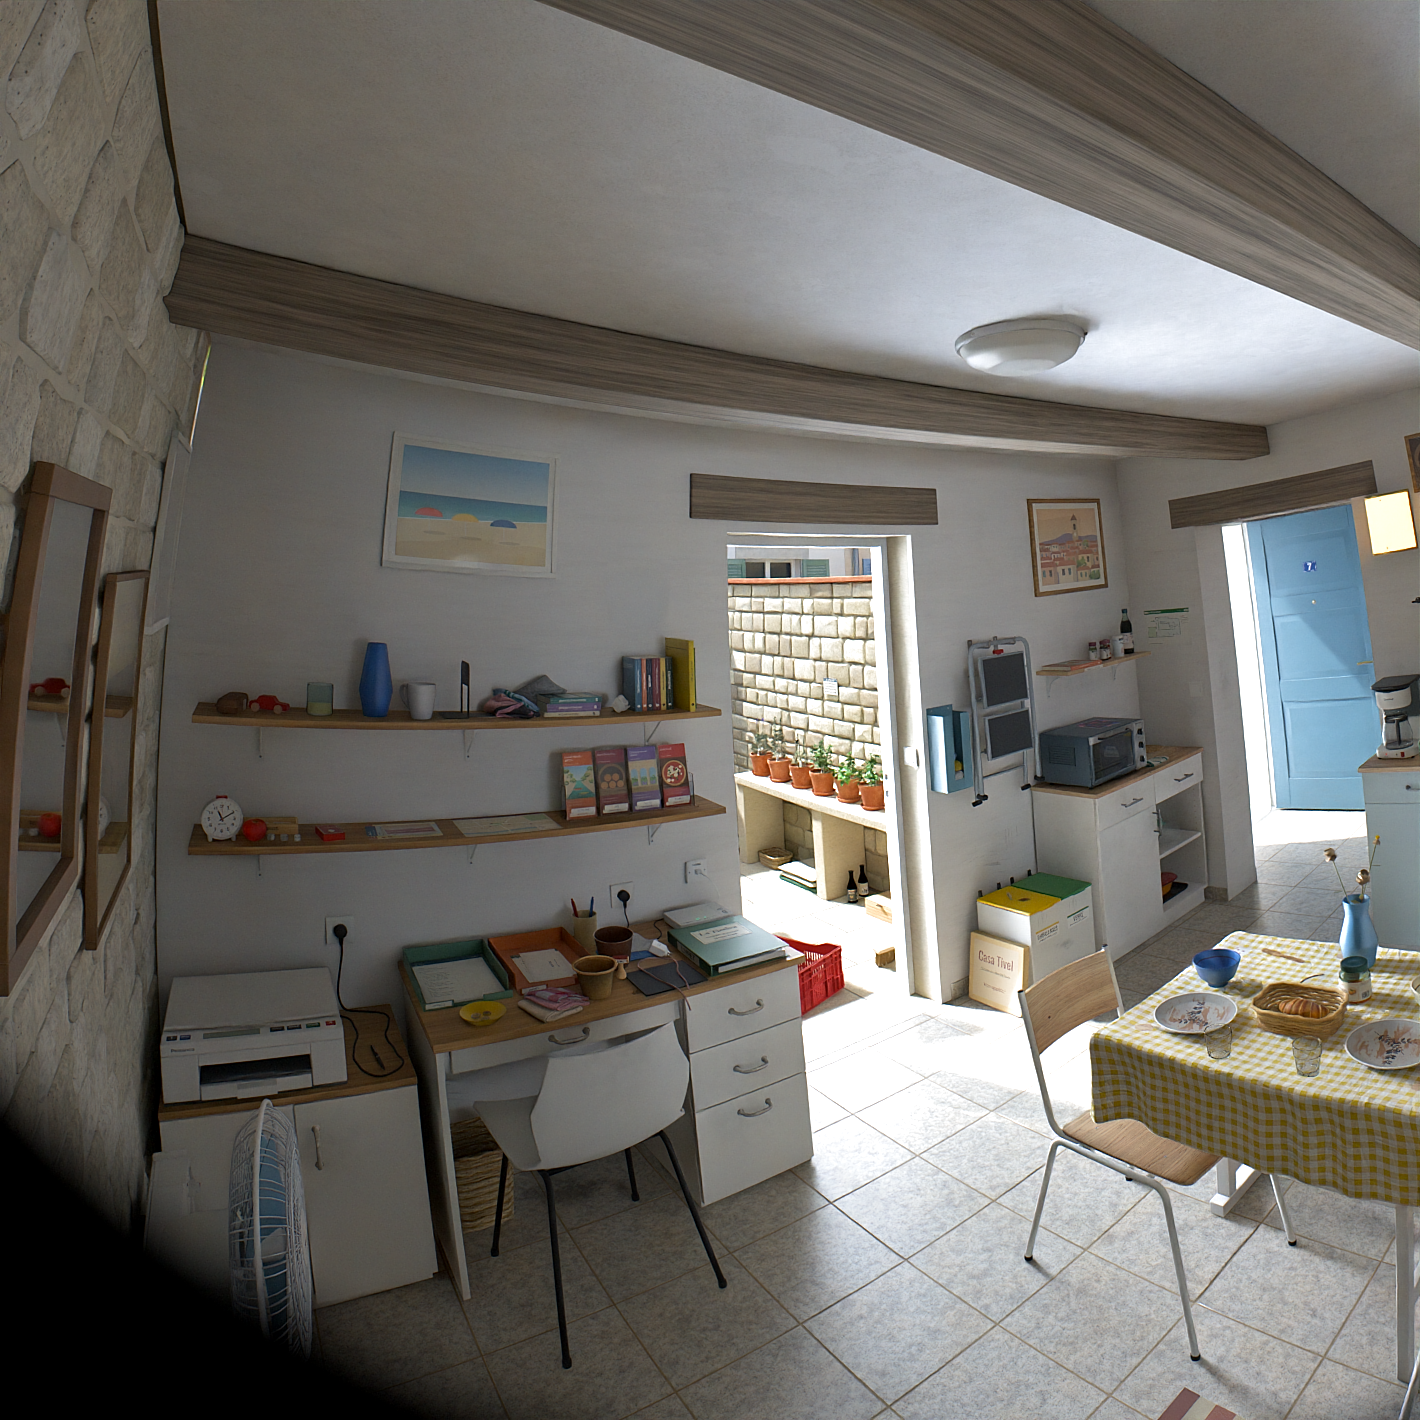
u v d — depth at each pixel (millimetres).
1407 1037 1182
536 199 1269
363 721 1703
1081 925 2885
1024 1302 1104
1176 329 2212
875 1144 1746
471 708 2079
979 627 3617
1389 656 3302
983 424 2679
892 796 3146
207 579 1688
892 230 1477
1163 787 3500
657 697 2390
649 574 2673
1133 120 896
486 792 1998
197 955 1261
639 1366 874
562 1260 1146
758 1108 1650
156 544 1324
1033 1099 1958
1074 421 3014
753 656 5426
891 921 3533
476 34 875
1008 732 3325
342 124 1006
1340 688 4725
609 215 1343
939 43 720
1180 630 4137
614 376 1864
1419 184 1444
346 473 2083
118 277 839
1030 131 871
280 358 2046
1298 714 4861
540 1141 1126
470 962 1658
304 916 1492
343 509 2040
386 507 2123
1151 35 990
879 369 2377
